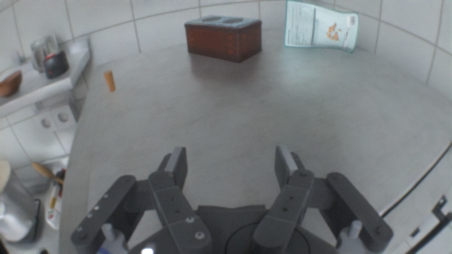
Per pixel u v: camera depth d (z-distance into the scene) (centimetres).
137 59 59.0
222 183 24.7
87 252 6.8
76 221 19.7
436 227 26.1
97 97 42.9
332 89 39.9
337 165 25.4
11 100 34.4
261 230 7.5
